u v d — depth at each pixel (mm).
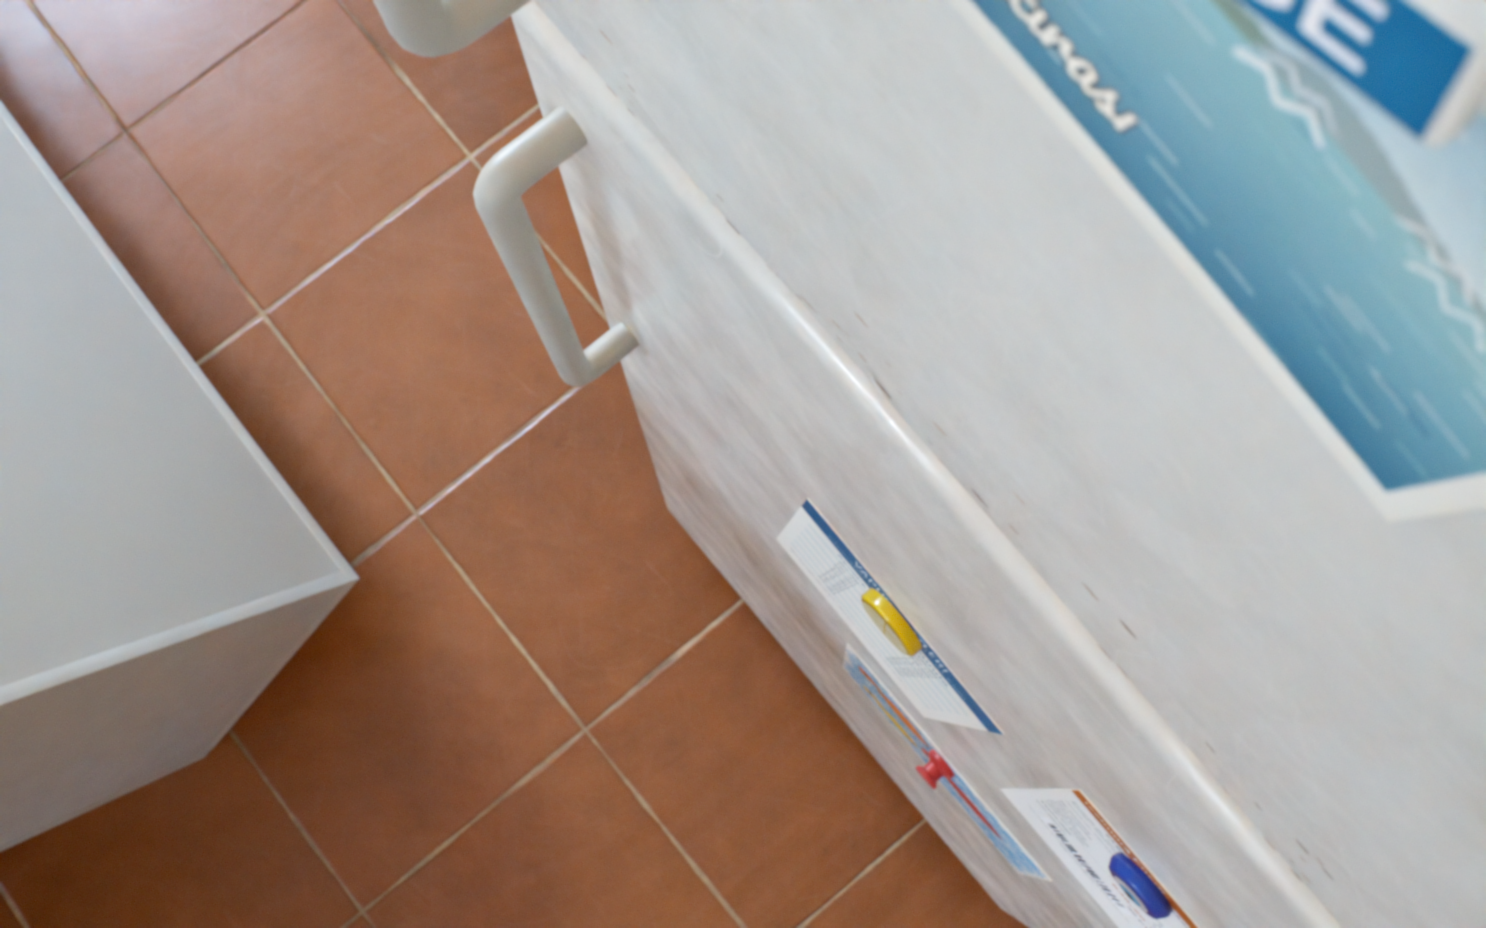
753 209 373
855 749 1495
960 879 1464
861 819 1479
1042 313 253
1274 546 235
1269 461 215
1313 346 180
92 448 1215
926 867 1467
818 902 1459
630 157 457
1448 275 146
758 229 383
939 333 312
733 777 1489
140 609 1126
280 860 1469
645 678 1512
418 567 1540
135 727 1231
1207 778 393
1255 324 189
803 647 1229
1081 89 186
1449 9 111
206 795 1484
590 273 1616
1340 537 212
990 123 218
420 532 1548
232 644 1239
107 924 1453
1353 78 127
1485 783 225
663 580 1536
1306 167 155
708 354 594
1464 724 217
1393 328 162
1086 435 277
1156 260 202
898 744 1096
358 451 1569
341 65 1677
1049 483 318
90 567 1118
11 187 1387
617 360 760
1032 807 698
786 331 440
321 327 1602
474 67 1676
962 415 340
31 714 1022
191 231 1629
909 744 1014
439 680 1512
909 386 363
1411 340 160
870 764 1492
